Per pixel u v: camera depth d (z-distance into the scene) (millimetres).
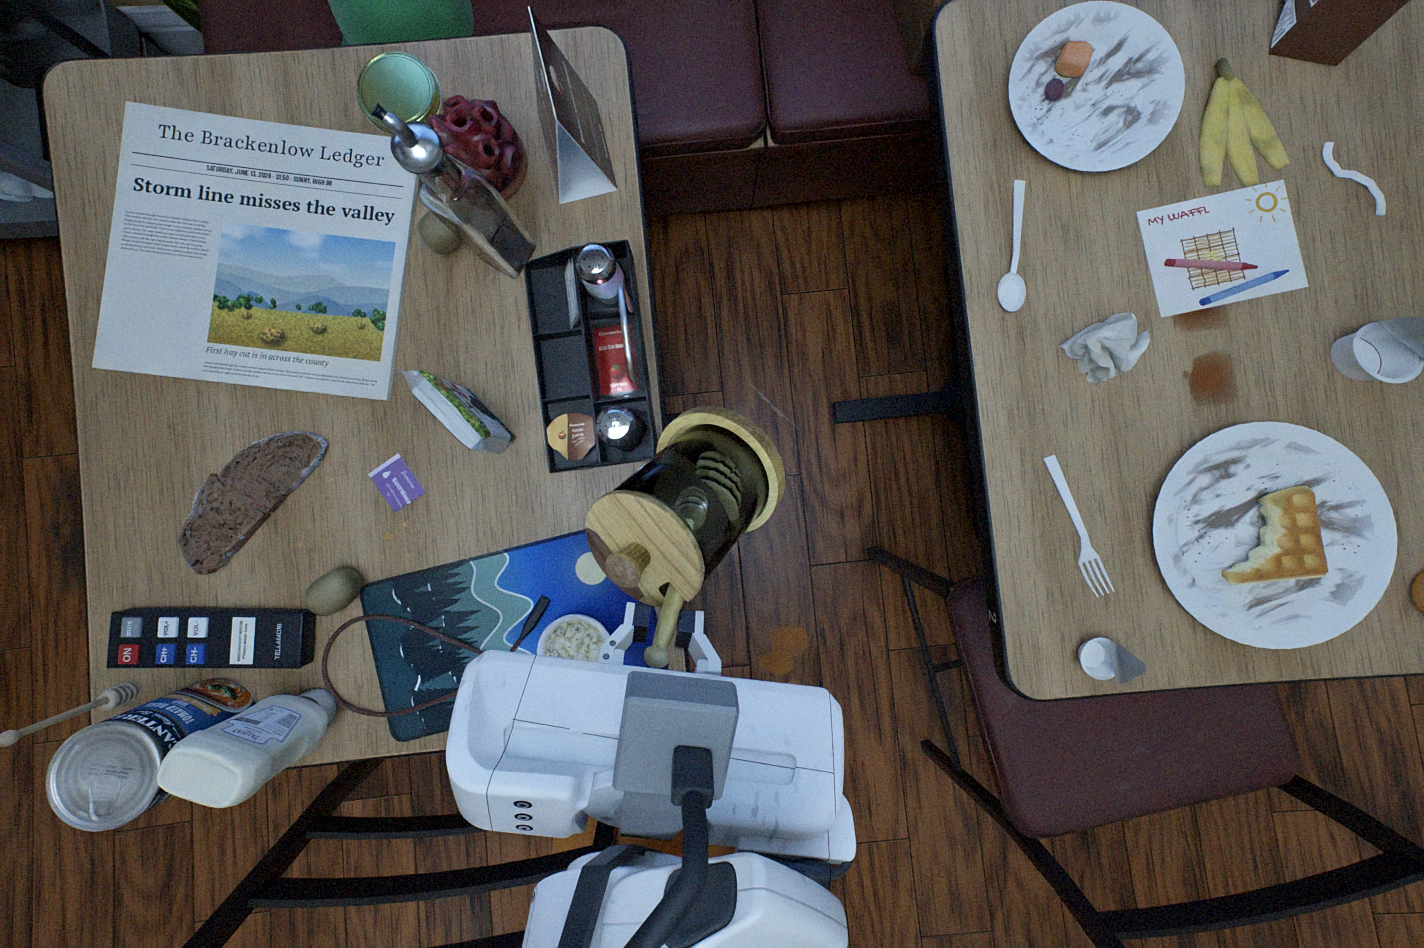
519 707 313
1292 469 663
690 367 1415
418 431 668
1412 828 1373
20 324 1421
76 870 1376
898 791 1377
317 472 667
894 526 1400
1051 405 668
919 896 1369
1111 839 1373
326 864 1374
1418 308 671
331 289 666
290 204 670
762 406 1411
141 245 668
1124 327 628
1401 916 1367
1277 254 673
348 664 659
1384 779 1377
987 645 914
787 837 299
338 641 660
